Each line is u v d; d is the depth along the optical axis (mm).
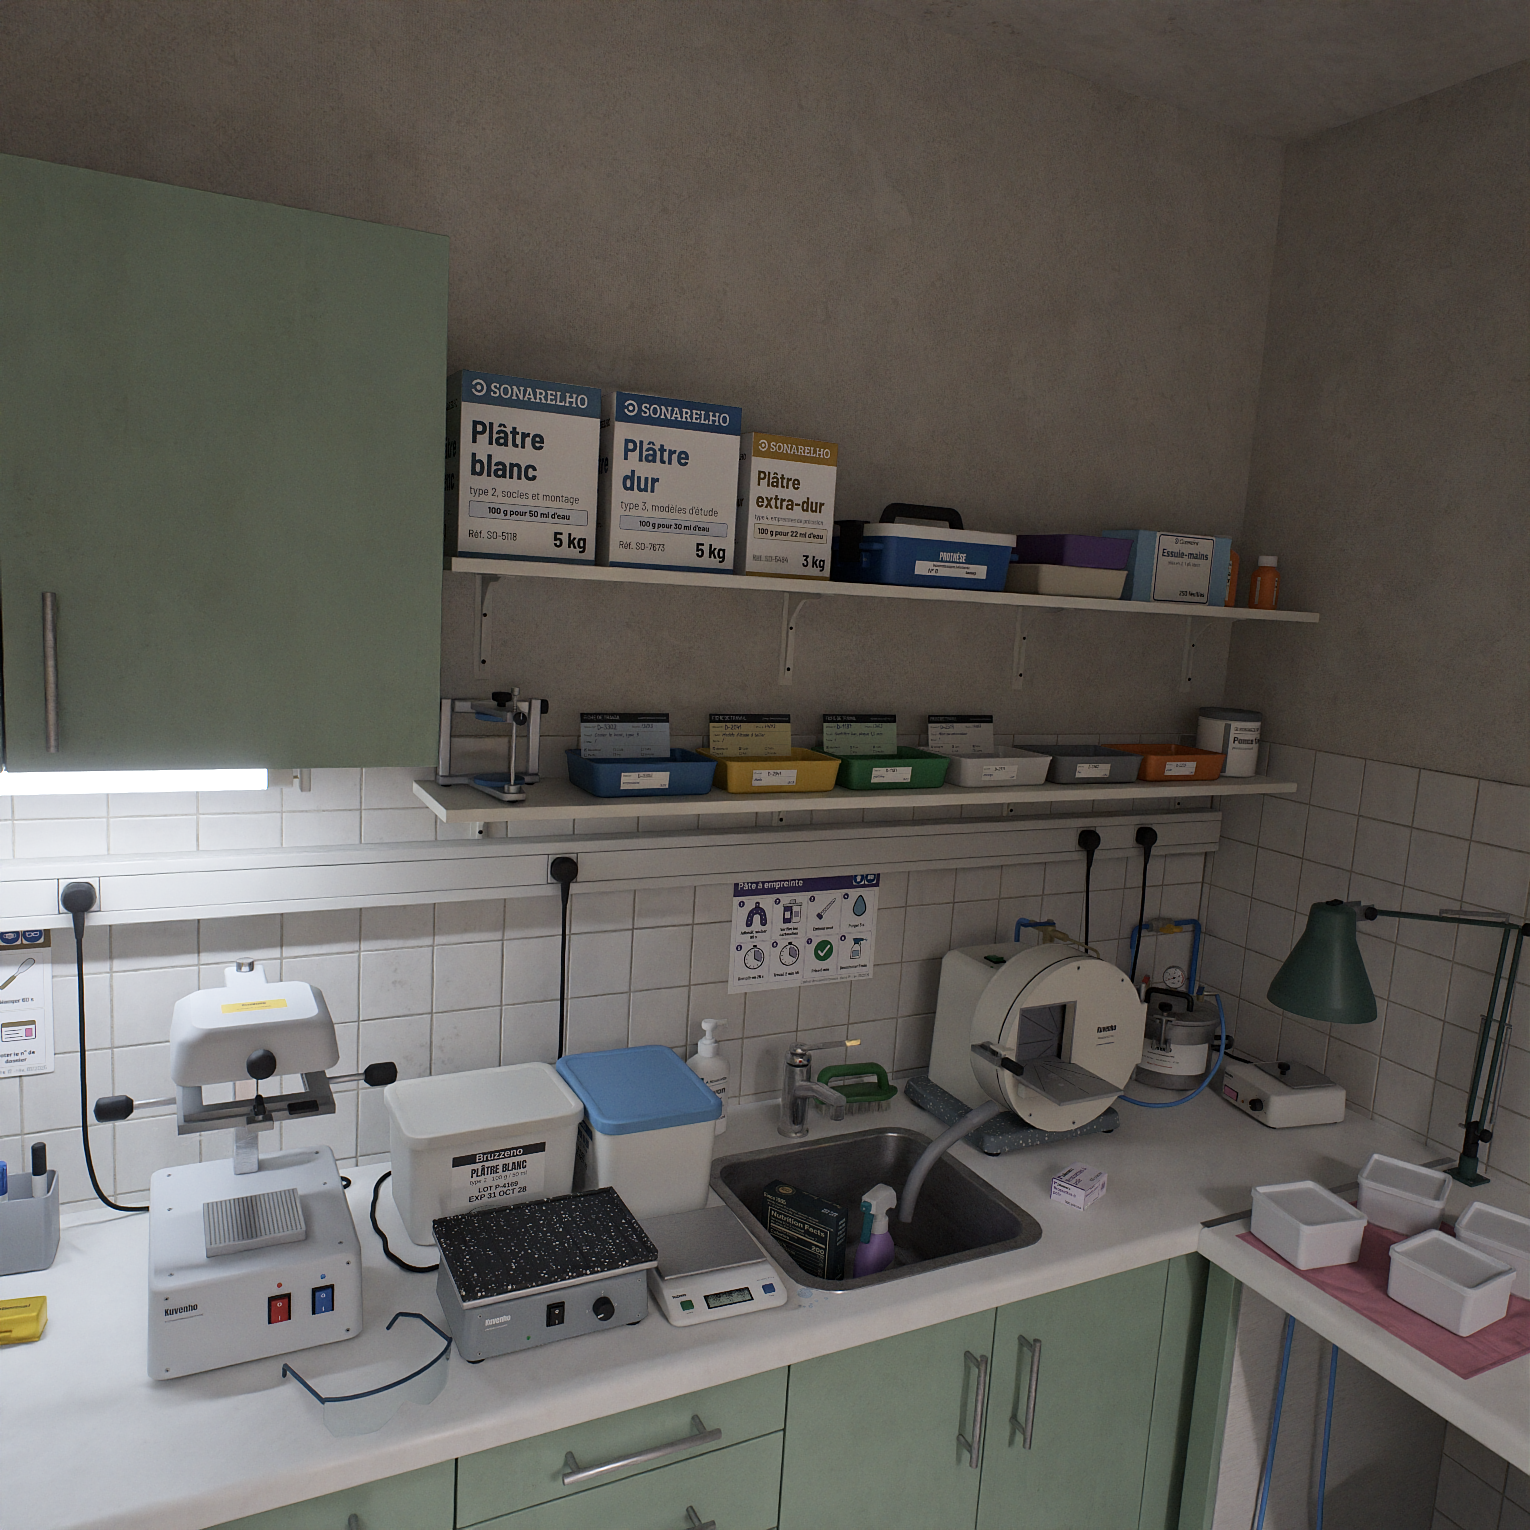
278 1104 1351
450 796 1658
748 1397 1488
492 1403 1320
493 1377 1362
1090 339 2218
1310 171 2317
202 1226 1427
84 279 1210
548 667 1842
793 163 1898
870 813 2147
